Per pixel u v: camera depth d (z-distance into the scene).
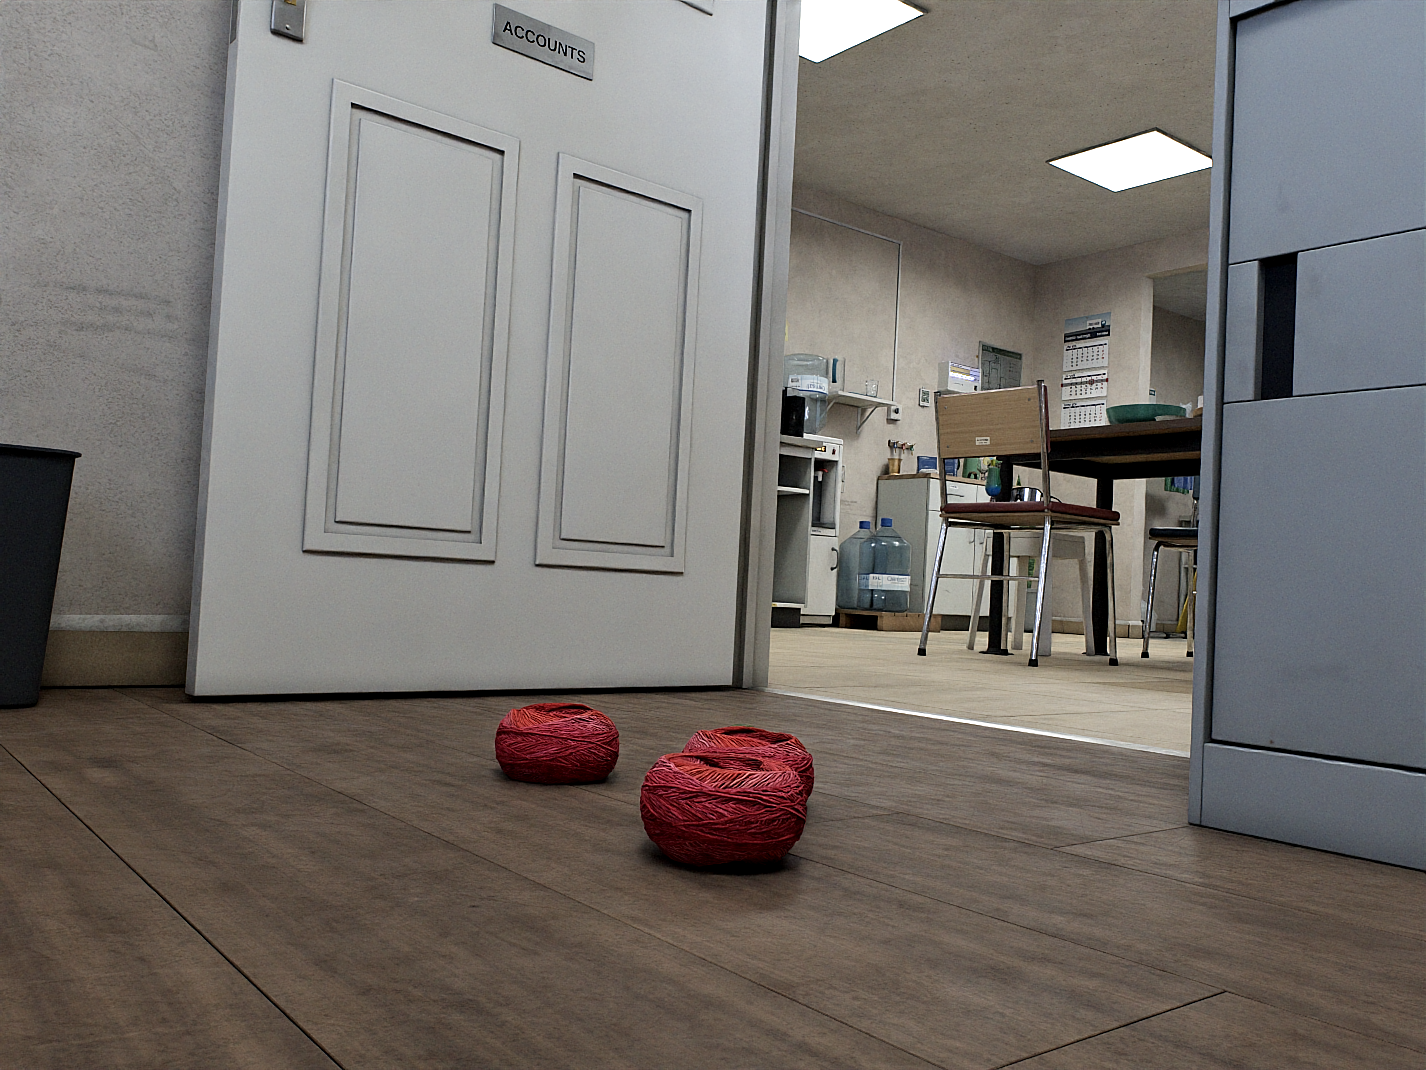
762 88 2.161
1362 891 0.787
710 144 2.024
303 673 1.571
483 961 0.553
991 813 1.004
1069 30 4.498
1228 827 0.974
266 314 1.537
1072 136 5.515
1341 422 0.932
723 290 2.045
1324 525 0.937
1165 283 7.921
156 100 1.648
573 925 0.617
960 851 0.848
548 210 1.814
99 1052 0.430
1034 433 3.419
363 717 1.435
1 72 1.532
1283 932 0.676
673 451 1.976
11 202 1.540
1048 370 7.531
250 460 1.525
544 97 1.809
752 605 2.132
